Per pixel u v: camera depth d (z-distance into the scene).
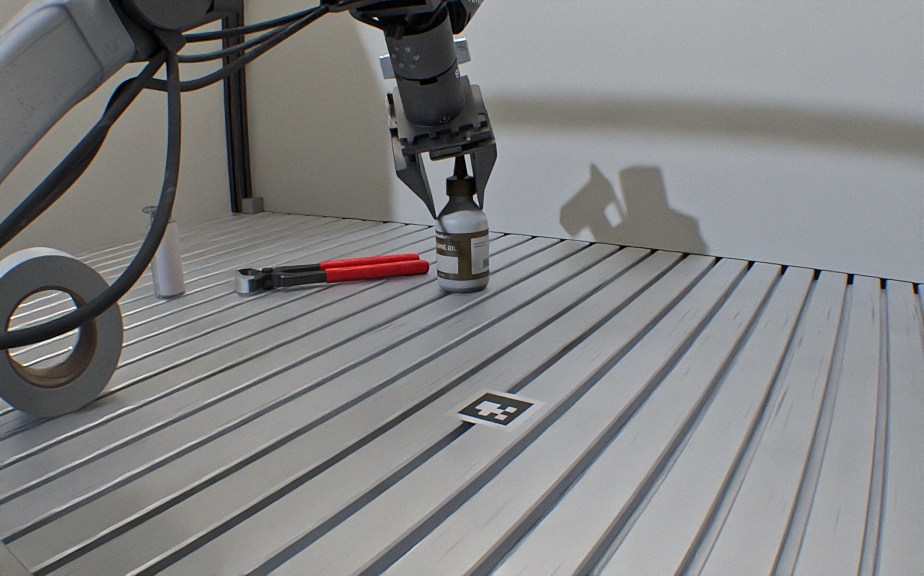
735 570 0.283
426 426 0.437
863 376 0.472
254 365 0.536
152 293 0.743
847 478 0.344
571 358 0.538
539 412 0.451
